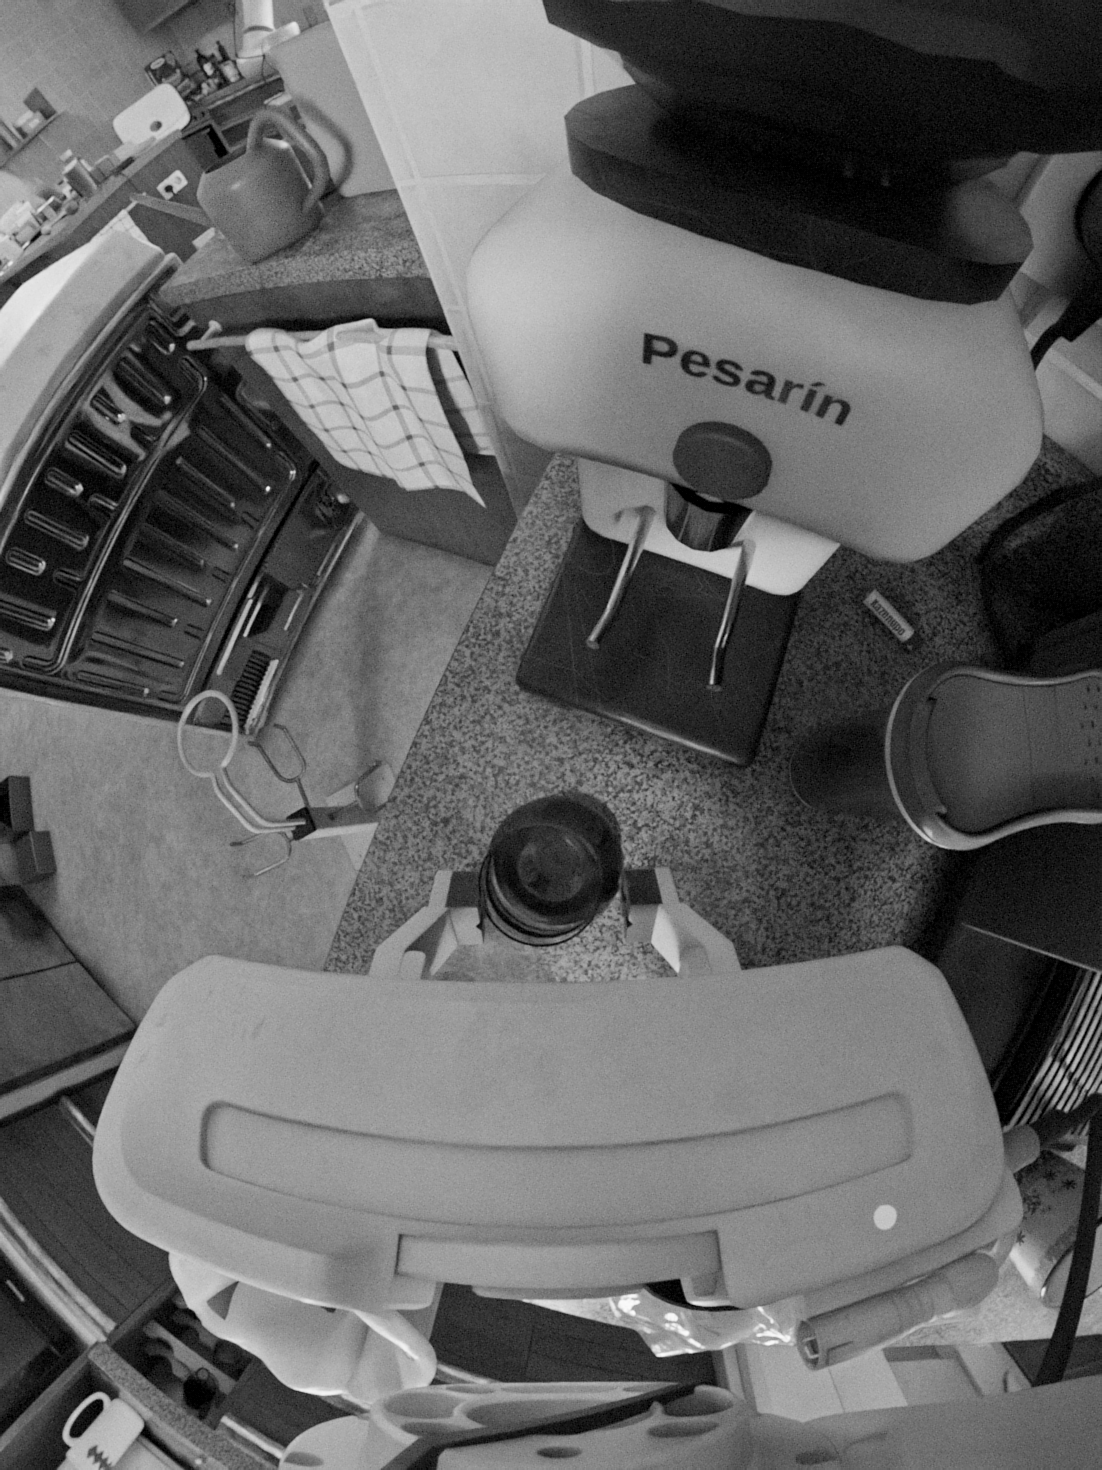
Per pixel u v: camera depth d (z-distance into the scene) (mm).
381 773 1157
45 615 528
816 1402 477
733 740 220
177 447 632
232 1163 61
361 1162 67
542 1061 85
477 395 339
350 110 226
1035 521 172
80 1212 497
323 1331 118
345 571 1240
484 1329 714
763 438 75
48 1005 910
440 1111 76
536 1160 69
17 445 356
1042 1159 145
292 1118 71
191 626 861
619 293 58
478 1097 79
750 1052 83
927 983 89
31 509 432
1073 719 110
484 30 63
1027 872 153
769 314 53
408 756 259
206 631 908
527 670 235
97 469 508
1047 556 185
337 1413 358
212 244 393
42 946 1092
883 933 217
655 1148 70
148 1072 69
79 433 446
